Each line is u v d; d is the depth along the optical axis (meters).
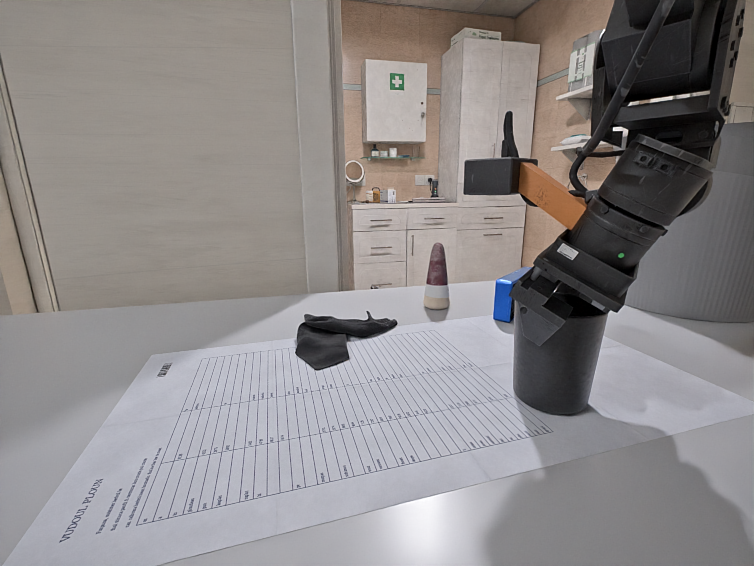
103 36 0.627
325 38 0.696
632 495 0.249
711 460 0.280
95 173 0.670
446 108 2.800
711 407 0.346
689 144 0.274
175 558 0.210
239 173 0.728
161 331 0.549
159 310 0.646
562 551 0.212
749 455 0.285
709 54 0.228
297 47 0.688
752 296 0.543
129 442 0.307
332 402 0.361
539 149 2.724
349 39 2.647
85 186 0.671
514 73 2.611
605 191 0.282
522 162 0.326
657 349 0.471
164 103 0.671
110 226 0.696
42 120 0.634
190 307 0.660
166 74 0.661
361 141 2.835
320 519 0.234
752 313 0.553
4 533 0.227
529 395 0.343
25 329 0.563
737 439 0.303
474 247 2.862
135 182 0.689
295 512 0.239
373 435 0.312
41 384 0.402
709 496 0.248
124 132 0.666
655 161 0.252
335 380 0.403
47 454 0.295
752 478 0.263
